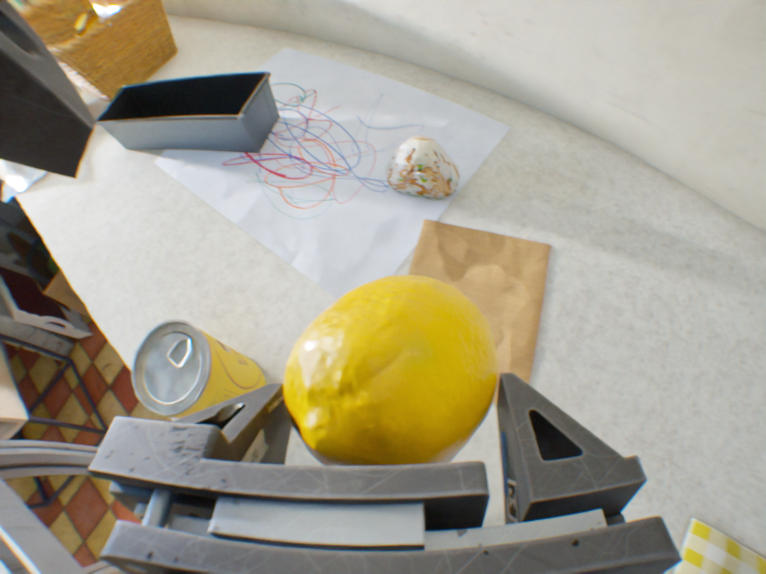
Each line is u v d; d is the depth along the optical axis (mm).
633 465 86
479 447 324
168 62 669
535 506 85
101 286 454
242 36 655
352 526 63
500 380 121
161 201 496
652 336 338
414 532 61
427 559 55
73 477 1097
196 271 438
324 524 64
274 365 379
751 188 337
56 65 67
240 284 422
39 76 61
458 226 413
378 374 96
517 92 471
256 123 471
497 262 391
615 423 312
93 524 1033
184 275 438
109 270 462
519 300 372
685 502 270
